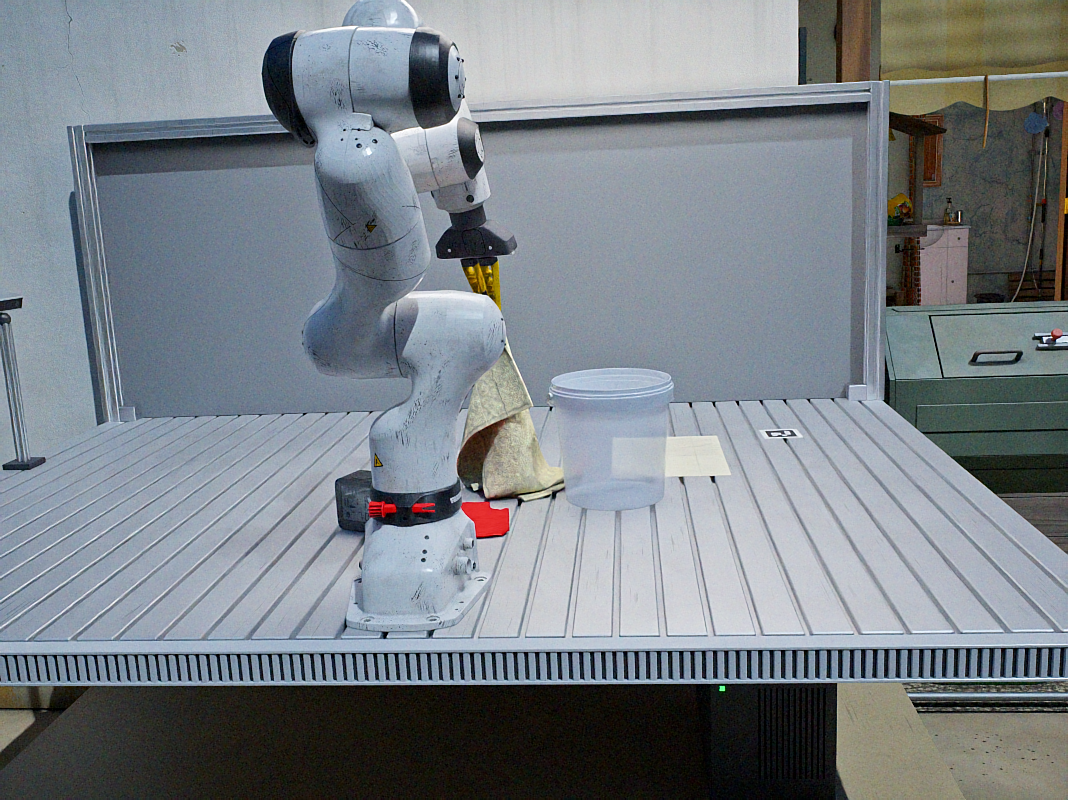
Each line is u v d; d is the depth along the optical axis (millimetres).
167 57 2449
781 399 2440
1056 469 2514
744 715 1803
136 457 2171
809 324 2400
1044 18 2875
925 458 1882
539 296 2439
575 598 1345
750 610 1281
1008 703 2607
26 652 1236
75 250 2562
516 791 1921
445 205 1615
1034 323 2516
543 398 2486
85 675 1237
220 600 1362
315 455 2116
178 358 2542
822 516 1586
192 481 1960
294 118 1110
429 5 2371
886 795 1854
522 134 2370
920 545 1442
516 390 1725
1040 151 8777
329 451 2144
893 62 2938
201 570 1478
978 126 8879
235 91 2450
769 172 2342
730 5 2312
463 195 1601
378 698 2304
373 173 1086
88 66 2471
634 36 2343
